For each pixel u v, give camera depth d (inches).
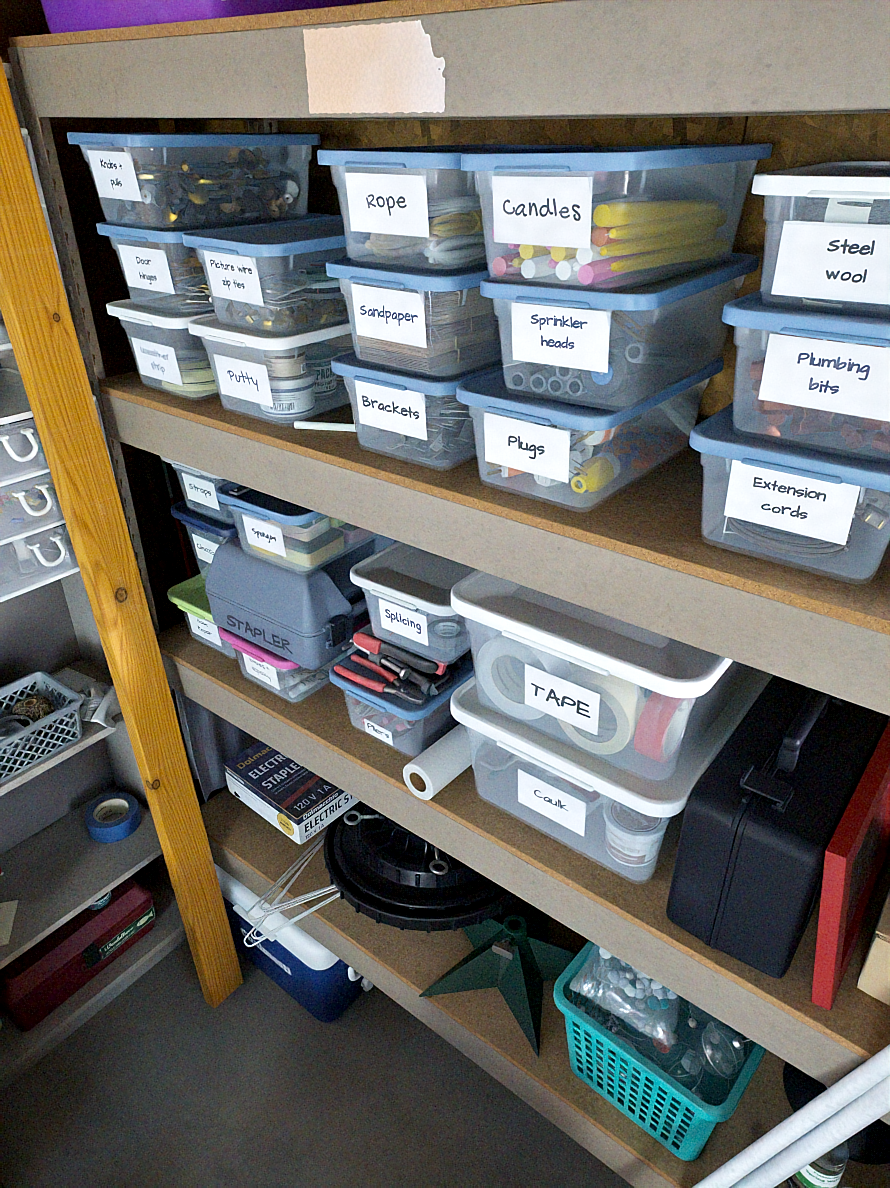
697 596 32.99
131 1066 72.45
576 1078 55.37
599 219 30.39
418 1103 69.56
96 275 67.13
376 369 40.67
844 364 28.02
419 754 54.13
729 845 37.20
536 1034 57.26
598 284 32.62
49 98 46.21
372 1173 65.06
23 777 62.38
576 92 28.19
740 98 25.25
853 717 42.78
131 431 54.97
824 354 28.27
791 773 39.02
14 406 53.35
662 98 26.60
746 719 42.74
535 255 34.19
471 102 30.70
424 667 51.63
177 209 47.53
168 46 39.08
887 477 27.76
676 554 33.24
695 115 42.21
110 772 82.72
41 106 46.95
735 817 36.73
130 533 60.59
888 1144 51.34
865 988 39.28
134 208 49.00
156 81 40.49
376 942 64.43
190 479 60.03
